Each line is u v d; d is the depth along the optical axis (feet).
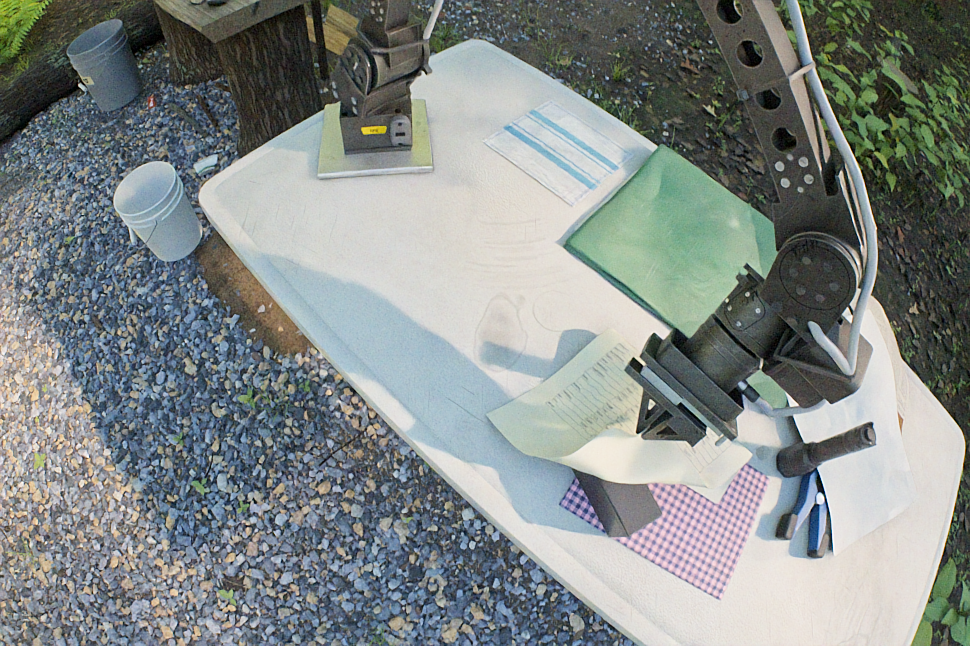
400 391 1.563
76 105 5.480
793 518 1.409
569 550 1.371
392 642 3.050
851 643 1.217
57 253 4.218
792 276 0.839
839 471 1.513
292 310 1.658
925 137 5.150
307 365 4.040
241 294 4.268
